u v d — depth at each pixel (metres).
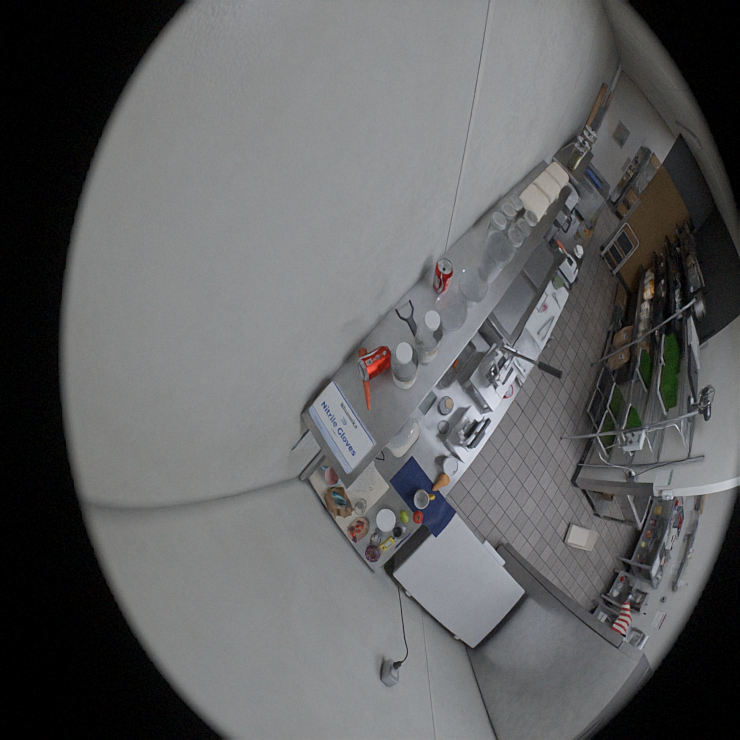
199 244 0.175
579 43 0.298
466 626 1.051
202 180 0.135
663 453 0.837
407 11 0.144
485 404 1.394
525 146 0.746
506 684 0.556
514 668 0.630
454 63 0.260
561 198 1.010
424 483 1.281
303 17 0.090
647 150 1.601
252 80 0.109
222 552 0.394
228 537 0.459
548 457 2.131
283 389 0.546
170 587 0.137
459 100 0.344
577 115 0.988
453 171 0.527
